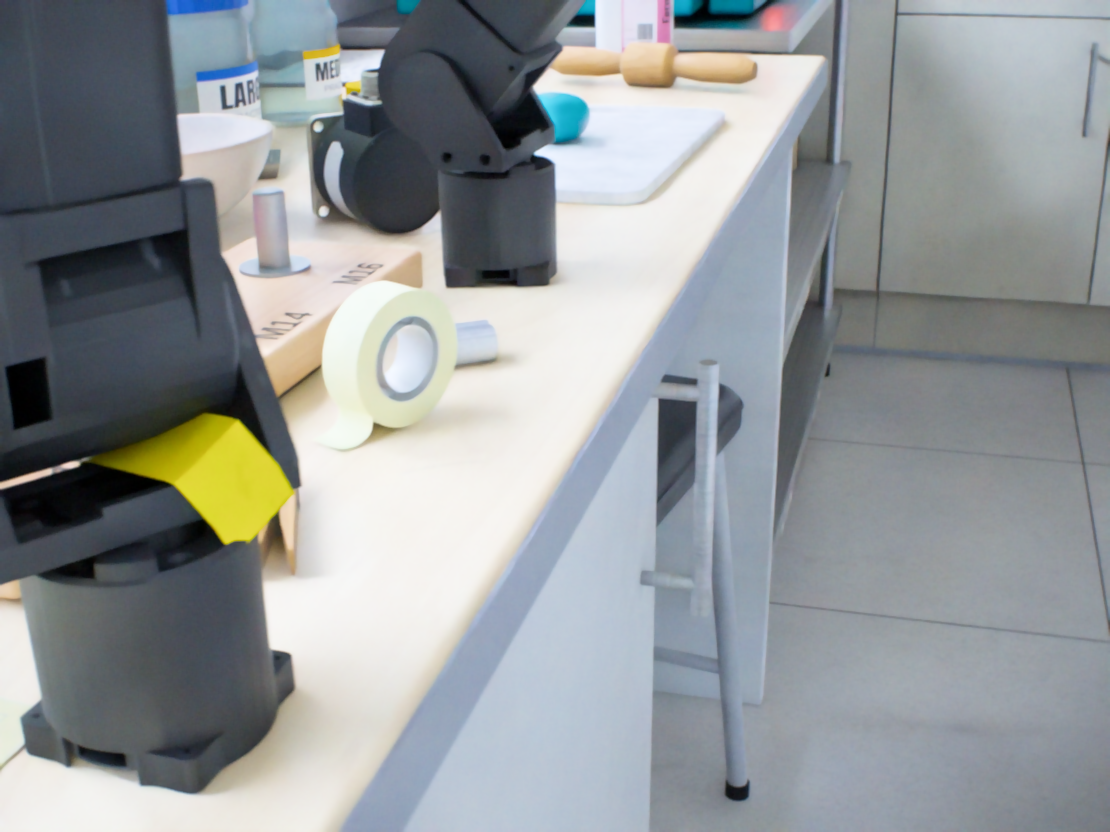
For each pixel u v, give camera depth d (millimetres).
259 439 358
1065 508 2208
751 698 1743
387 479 519
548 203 725
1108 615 1904
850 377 2766
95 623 334
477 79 686
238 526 347
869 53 2602
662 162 955
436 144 697
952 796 1562
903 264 2737
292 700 387
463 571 452
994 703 1725
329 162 836
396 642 413
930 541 2124
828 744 1663
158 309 334
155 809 344
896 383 2729
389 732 373
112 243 320
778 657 1843
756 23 1551
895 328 2857
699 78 1261
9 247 304
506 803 631
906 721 1699
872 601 1967
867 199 2709
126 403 336
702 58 1254
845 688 1770
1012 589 1981
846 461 2402
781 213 1497
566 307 698
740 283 1541
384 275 678
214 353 345
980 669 1796
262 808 344
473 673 429
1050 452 2406
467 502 499
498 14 675
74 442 335
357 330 536
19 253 306
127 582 330
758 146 1038
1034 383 2705
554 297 714
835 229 2658
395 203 826
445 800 542
